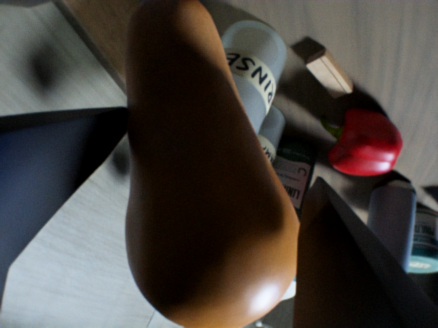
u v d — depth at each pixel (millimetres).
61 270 260
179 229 62
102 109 68
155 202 65
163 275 62
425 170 304
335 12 194
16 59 183
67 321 269
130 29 67
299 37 235
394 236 302
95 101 271
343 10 189
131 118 71
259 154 73
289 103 326
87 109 64
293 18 219
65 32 219
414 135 266
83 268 288
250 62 207
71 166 62
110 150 77
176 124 64
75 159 62
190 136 63
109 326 335
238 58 206
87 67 253
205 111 65
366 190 420
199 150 63
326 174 434
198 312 61
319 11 201
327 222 54
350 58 228
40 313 234
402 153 302
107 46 246
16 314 207
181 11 62
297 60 262
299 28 226
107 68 265
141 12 64
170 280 62
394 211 320
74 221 271
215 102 66
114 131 75
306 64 246
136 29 64
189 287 61
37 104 213
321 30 217
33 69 201
